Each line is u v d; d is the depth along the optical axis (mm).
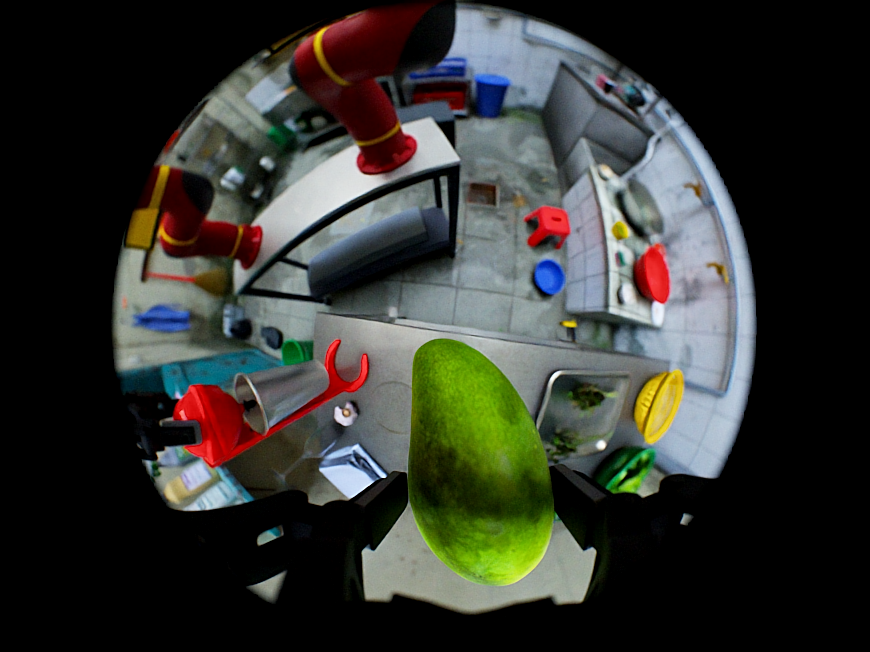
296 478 331
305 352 991
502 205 1010
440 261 1077
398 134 272
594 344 956
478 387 65
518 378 314
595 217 627
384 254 862
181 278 552
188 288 677
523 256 1009
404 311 1115
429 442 57
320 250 1189
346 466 286
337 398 365
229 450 65
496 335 857
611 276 561
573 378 297
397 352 341
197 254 202
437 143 329
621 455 235
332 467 297
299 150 1158
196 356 616
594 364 289
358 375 354
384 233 787
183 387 313
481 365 75
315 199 377
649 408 201
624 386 268
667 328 453
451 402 63
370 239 797
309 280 963
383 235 788
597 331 949
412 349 337
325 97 106
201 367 578
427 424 63
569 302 937
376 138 254
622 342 831
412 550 211
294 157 1251
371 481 303
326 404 371
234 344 1176
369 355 349
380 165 335
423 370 85
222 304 1174
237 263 442
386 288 1126
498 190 1006
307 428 596
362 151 295
